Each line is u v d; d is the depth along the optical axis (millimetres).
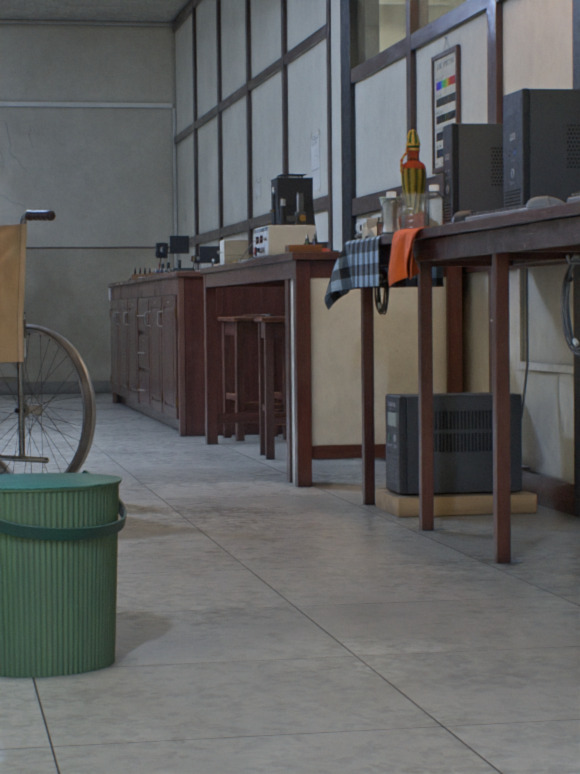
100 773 2584
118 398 13338
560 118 4880
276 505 6149
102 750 2720
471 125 5534
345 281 6104
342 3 8807
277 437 9495
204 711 2980
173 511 5996
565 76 5814
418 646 3537
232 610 3988
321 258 6739
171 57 15050
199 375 9645
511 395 5863
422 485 5399
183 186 14710
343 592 4228
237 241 8577
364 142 8531
